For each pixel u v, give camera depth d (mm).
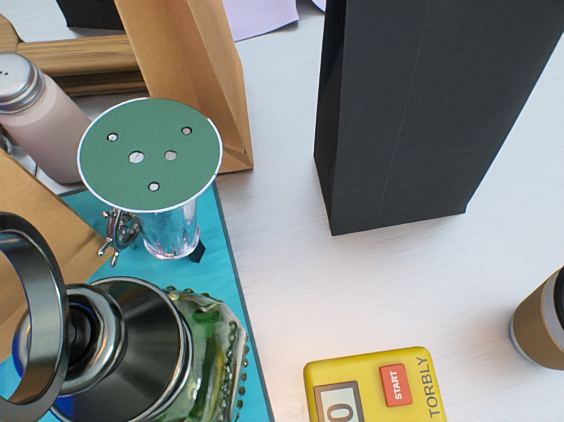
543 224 365
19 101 309
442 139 277
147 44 267
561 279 251
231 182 392
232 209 383
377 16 190
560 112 401
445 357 331
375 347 336
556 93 409
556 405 317
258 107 419
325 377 307
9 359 345
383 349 335
